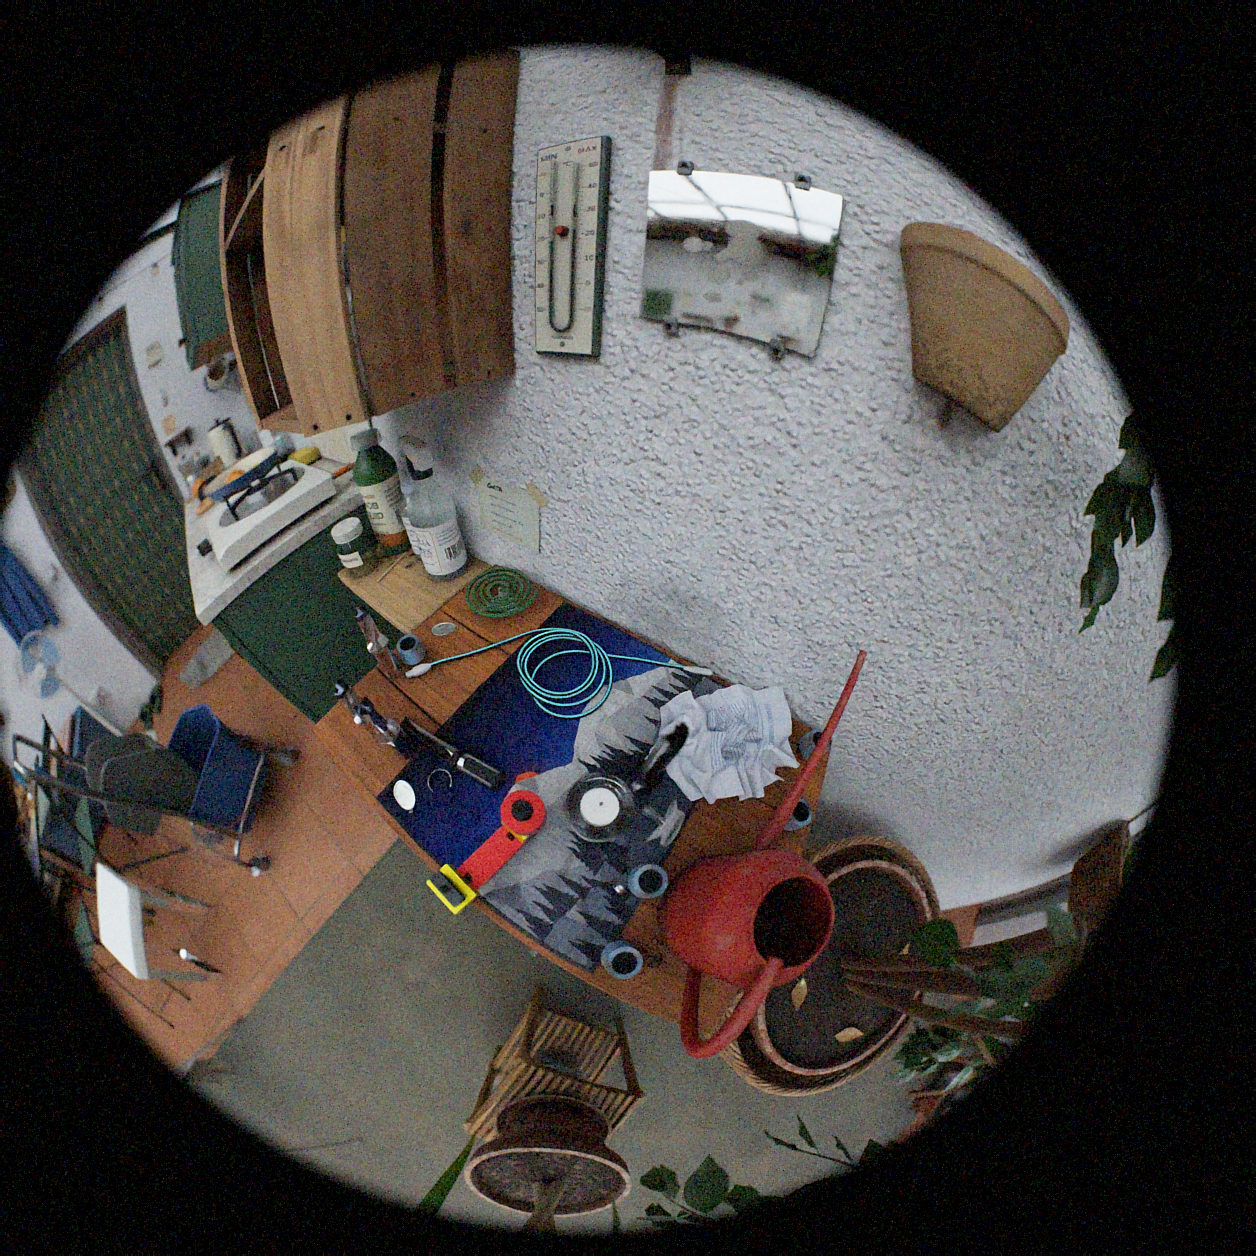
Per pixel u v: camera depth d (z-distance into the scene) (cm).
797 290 13.6
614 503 38.7
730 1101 34.9
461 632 48.9
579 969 24.0
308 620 61.6
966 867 34.1
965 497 15.4
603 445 34.0
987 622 18.7
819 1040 19.0
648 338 23.3
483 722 40.3
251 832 82.1
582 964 24.2
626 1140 27.2
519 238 19.4
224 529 44.0
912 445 16.5
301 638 61.5
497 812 33.7
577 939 25.9
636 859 31.1
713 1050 10.6
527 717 40.8
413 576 59.6
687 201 11.4
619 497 37.8
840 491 23.2
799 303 14.3
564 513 44.1
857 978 22.5
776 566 31.9
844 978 25.0
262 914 64.0
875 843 37.4
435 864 29.7
